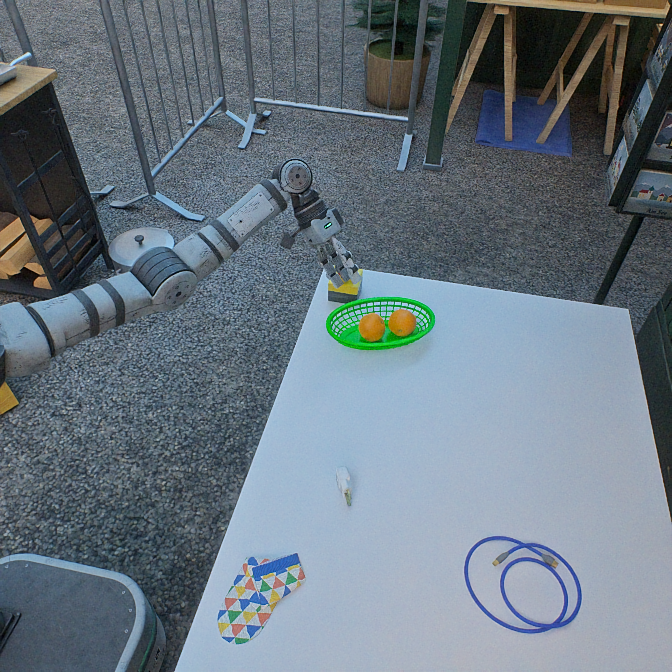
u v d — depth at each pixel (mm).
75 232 2205
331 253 1186
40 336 844
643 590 876
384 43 3639
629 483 1002
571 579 885
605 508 968
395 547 914
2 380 851
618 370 1183
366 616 841
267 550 906
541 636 828
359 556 902
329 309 1294
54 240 2270
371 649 811
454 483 995
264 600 836
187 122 3418
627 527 946
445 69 2746
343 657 803
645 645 823
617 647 820
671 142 1258
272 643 814
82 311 897
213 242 1031
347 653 807
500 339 1239
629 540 930
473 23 3690
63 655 1206
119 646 1219
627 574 892
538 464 1025
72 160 2111
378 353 1203
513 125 3488
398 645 815
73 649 1214
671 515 1698
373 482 993
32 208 2360
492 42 3743
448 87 2800
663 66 1222
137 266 989
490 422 1086
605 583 882
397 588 870
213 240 1031
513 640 823
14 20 2144
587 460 1032
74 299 901
